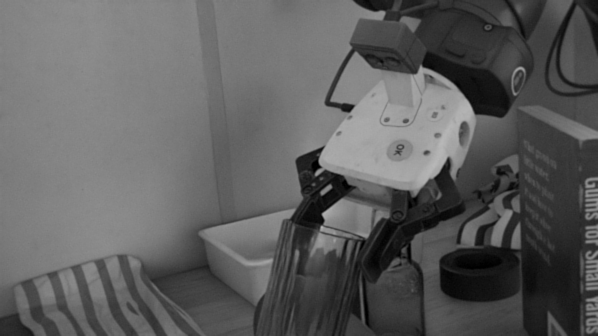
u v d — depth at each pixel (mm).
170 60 984
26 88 907
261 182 1075
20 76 902
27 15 894
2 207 916
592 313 591
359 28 565
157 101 985
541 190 672
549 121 642
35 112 916
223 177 1042
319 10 1074
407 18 1146
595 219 575
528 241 730
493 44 602
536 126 670
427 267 967
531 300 737
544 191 663
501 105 619
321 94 1097
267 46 1045
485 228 1027
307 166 629
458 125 585
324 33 1084
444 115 585
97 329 839
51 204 943
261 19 1035
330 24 1086
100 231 977
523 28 643
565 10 1294
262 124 1061
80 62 932
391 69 581
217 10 1003
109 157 967
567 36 1306
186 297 939
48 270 954
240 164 1055
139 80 969
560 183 616
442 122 581
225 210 1052
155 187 1002
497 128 1265
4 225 920
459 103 591
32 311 888
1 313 935
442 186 561
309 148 1102
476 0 631
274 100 1064
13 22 889
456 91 598
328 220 1096
